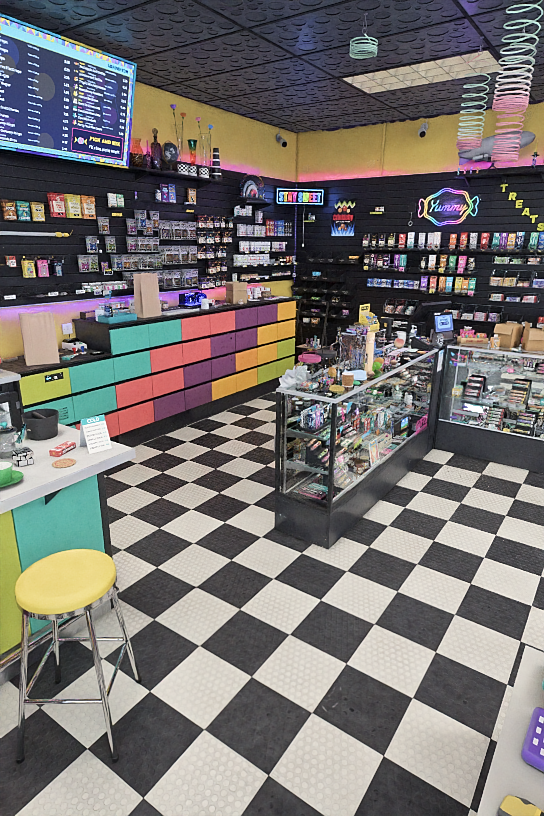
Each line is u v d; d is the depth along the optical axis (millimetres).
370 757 1870
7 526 2039
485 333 5763
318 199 6384
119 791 1751
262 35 3445
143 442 4709
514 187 5260
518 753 1448
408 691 2140
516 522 3434
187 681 2176
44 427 2272
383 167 5970
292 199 6322
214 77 4318
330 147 6272
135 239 4642
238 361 5543
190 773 1809
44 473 1971
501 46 3626
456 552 3093
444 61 3980
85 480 2307
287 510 3211
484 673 2235
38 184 3884
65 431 2401
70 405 3918
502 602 2672
